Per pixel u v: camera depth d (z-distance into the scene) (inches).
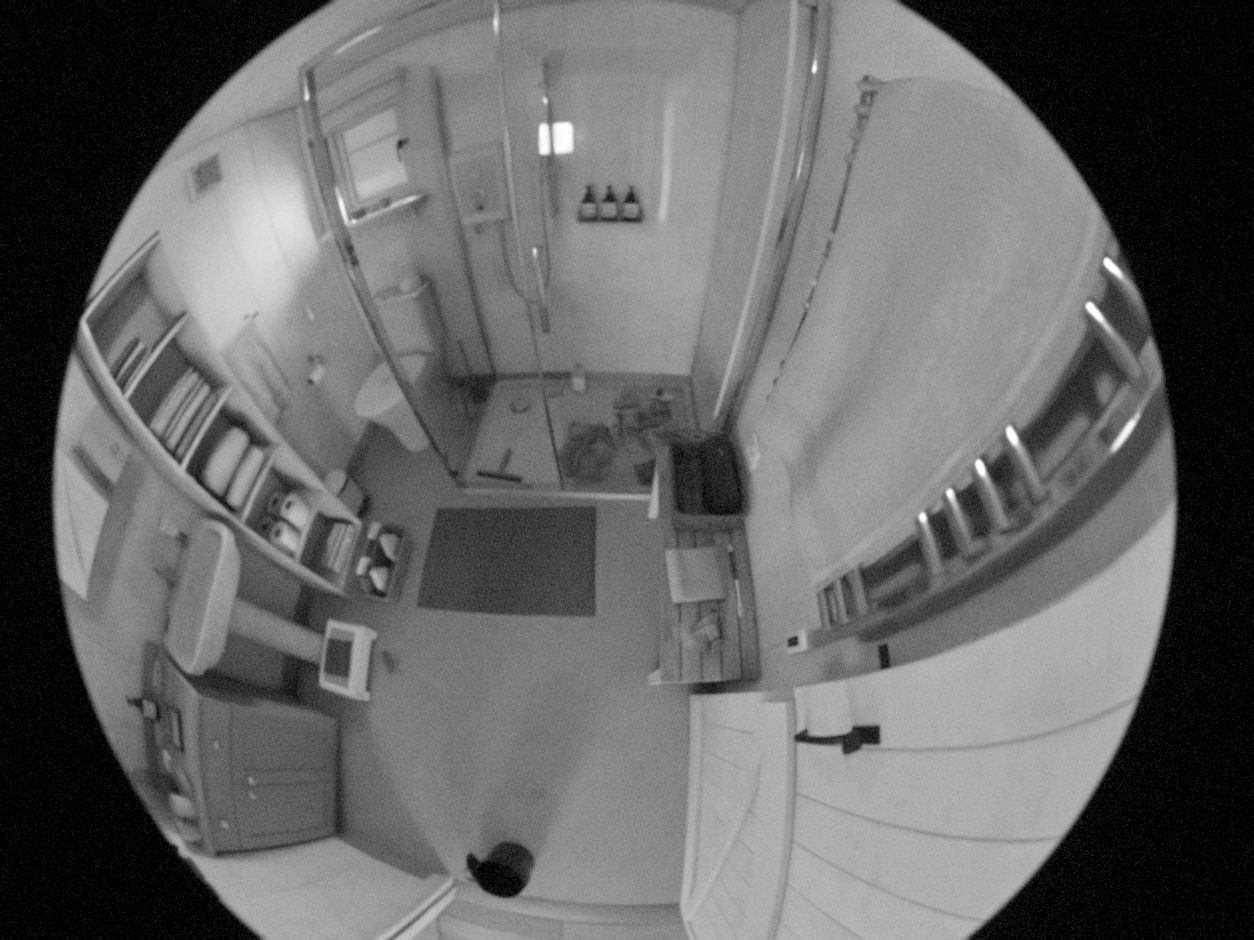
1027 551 6.36
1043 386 4.13
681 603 36.69
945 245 5.78
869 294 11.28
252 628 27.83
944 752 5.68
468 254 52.45
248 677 30.11
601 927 23.75
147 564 13.48
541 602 53.85
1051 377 3.70
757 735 20.29
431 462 69.08
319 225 37.99
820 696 14.90
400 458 69.83
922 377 8.67
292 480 44.03
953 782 4.58
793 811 13.41
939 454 8.32
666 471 45.97
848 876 6.44
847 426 13.99
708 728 34.48
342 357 57.94
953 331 6.73
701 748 35.28
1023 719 3.05
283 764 22.30
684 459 46.78
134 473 11.55
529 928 22.68
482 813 35.03
